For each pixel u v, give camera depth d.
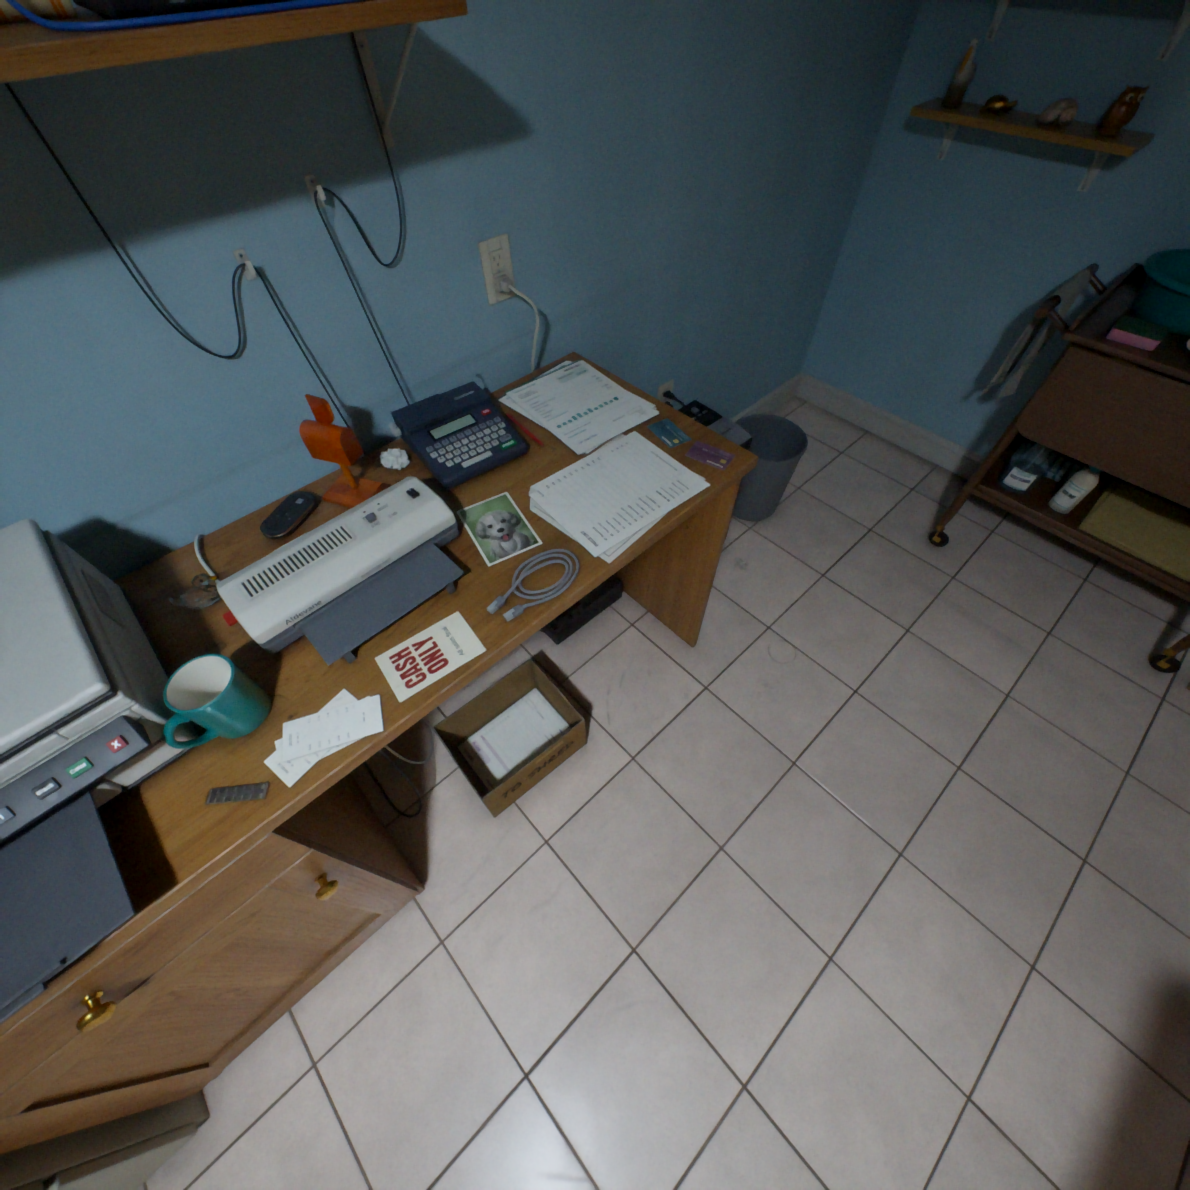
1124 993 1.108
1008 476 1.599
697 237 1.383
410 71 0.772
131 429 0.797
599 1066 1.054
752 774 1.391
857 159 1.667
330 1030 1.094
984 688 1.525
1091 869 1.246
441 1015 1.106
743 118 1.252
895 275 1.849
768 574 1.787
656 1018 1.097
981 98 1.455
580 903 1.222
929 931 1.179
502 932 1.191
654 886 1.240
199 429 0.859
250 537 0.916
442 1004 1.117
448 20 0.767
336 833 0.902
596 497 0.958
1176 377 1.146
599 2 0.890
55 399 0.719
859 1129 0.995
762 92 1.245
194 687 0.679
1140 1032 1.071
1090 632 1.631
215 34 0.472
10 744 0.522
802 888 1.233
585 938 1.182
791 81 1.286
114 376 0.747
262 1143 0.997
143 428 0.806
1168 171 1.293
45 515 0.787
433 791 1.379
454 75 0.811
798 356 2.214
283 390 0.911
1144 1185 0.947
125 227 0.669
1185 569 1.421
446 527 0.863
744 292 1.675
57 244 0.638
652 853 1.282
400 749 1.447
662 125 1.113
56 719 0.539
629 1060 1.059
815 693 1.525
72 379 0.719
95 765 0.573
